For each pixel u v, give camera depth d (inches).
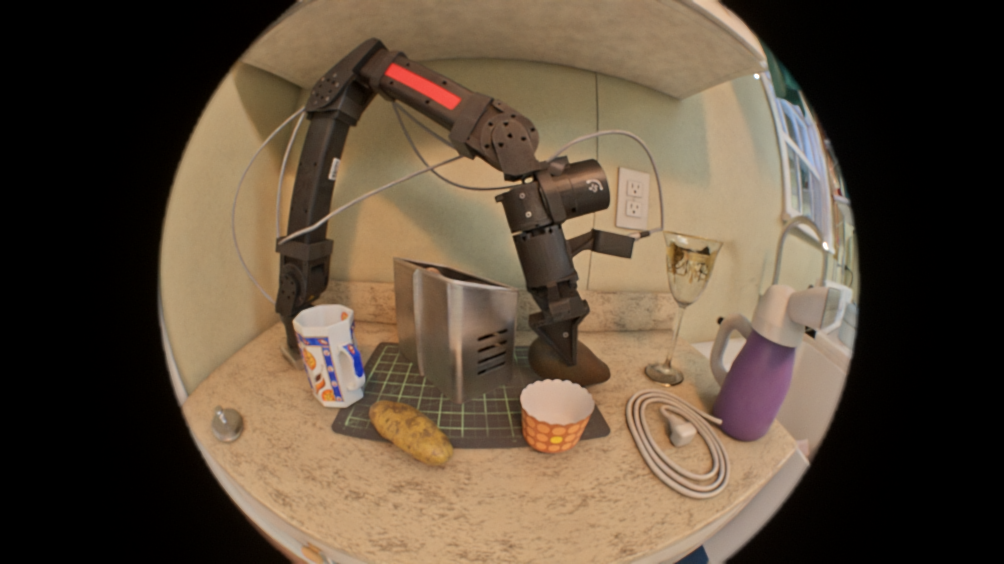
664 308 20.81
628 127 17.71
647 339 19.55
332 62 11.94
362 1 6.00
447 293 10.65
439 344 11.79
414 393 12.15
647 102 17.10
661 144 18.08
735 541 5.28
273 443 6.49
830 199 18.55
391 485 6.90
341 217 18.37
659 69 13.06
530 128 10.15
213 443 3.74
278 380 10.55
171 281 4.59
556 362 12.33
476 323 11.43
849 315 9.28
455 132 10.23
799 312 5.69
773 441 6.42
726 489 5.38
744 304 22.27
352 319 10.83
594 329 20.86
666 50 10.22
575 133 17.80
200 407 4.84
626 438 9.76
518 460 8.87
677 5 5.03
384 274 19.69
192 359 6.35
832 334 13.72
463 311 10.83
